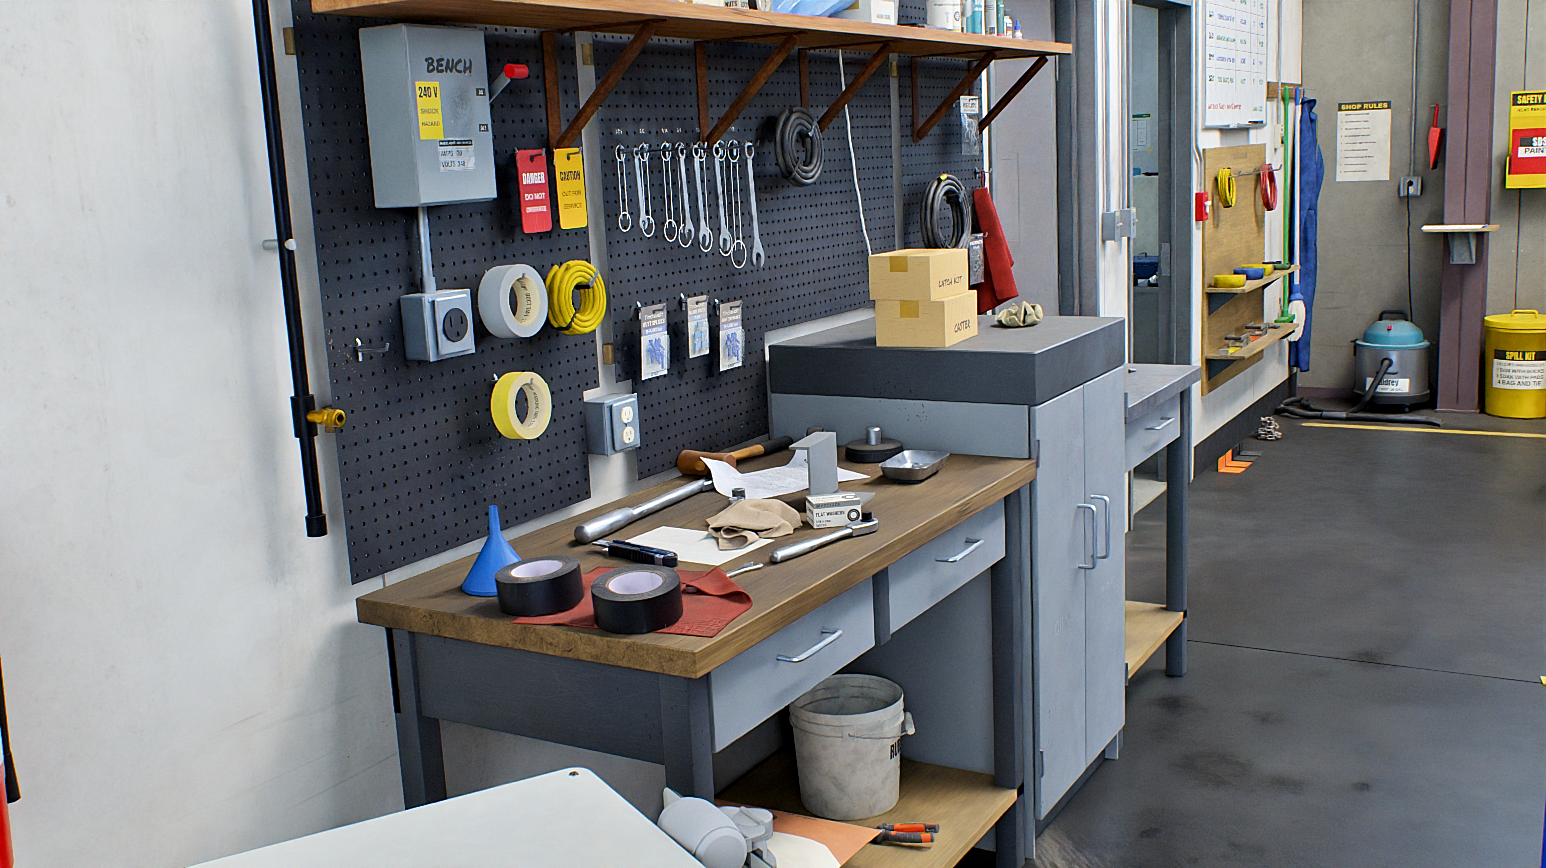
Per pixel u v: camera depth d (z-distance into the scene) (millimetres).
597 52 2729
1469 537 5524
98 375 1907
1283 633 4582
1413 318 8185
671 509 2756
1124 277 5632
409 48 2179
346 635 2307
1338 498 6202
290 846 1501
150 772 2009
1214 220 6683
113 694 1952
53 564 1866
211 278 2050
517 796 1596
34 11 1799
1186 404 4129
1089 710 3441
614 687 2086
